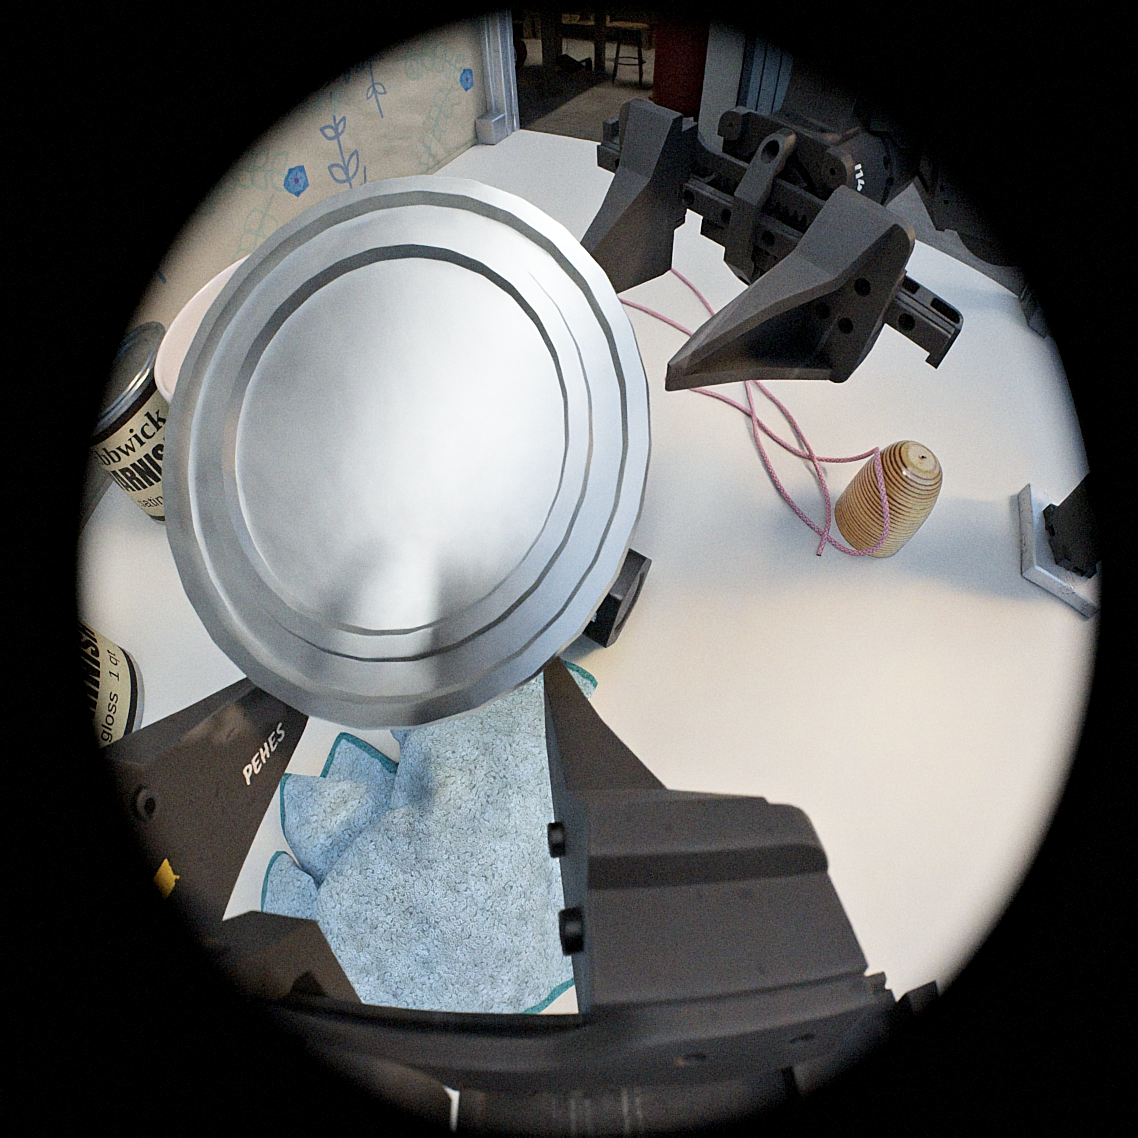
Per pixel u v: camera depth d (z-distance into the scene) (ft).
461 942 0.647
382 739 0.942
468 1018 0.169
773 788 0.903
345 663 0.289
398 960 0.639
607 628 0.903
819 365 0.551
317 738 0.940
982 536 1.167
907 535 1.047
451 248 0.298
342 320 0.304
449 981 0.645
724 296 1.603
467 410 0.302
